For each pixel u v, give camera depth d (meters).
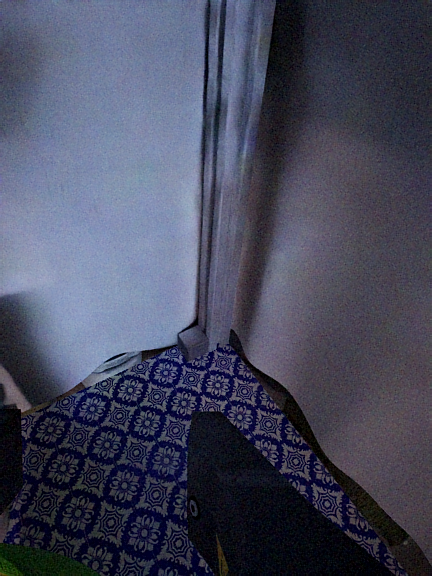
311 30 0.304
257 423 0.549
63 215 0.391
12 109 0.300
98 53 0.320
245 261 0.543
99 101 0.345
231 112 0.350
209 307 0.557
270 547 0.062
